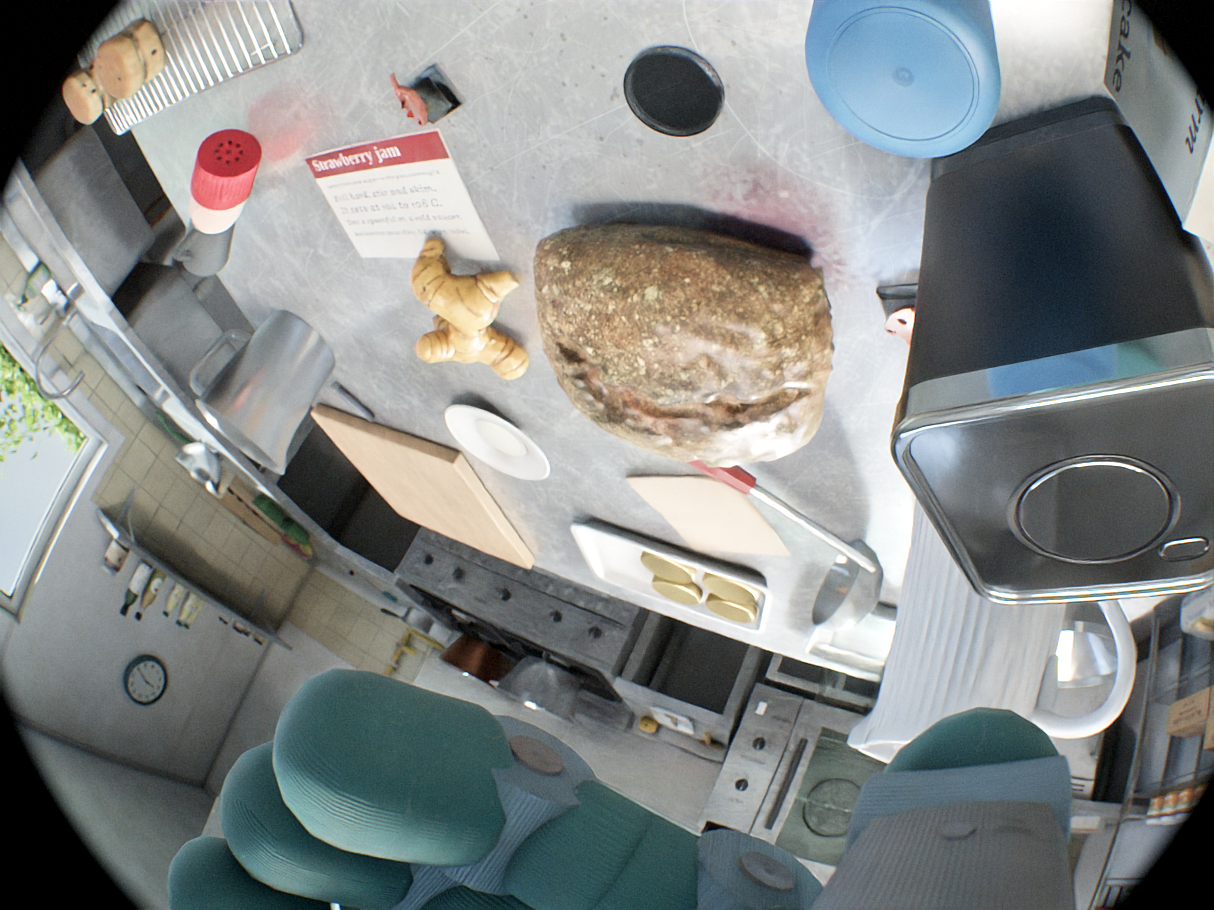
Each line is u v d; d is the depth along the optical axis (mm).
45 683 1397
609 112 265
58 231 903
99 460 1672
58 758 1291
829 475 438
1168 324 89
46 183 834
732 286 265
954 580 273
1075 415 109
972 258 151
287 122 344
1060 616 254
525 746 53
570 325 302
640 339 281
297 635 2808
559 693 1929
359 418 765
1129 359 94
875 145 133
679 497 556
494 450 639
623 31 223
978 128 113
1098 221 119
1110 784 1688
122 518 1819
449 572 2137
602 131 276
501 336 444
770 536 550
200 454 1747
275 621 2808
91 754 1586
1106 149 128
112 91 267
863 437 386
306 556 2738
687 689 2459
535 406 540
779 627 756
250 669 2661
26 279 1164
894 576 520
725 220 294
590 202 320
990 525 155
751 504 517
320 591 2937
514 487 728
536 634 1960
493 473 720
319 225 439
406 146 329
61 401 1494
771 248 296
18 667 1260
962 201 170
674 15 208
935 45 101
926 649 264
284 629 2834
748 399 293
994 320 132
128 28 235
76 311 1367
